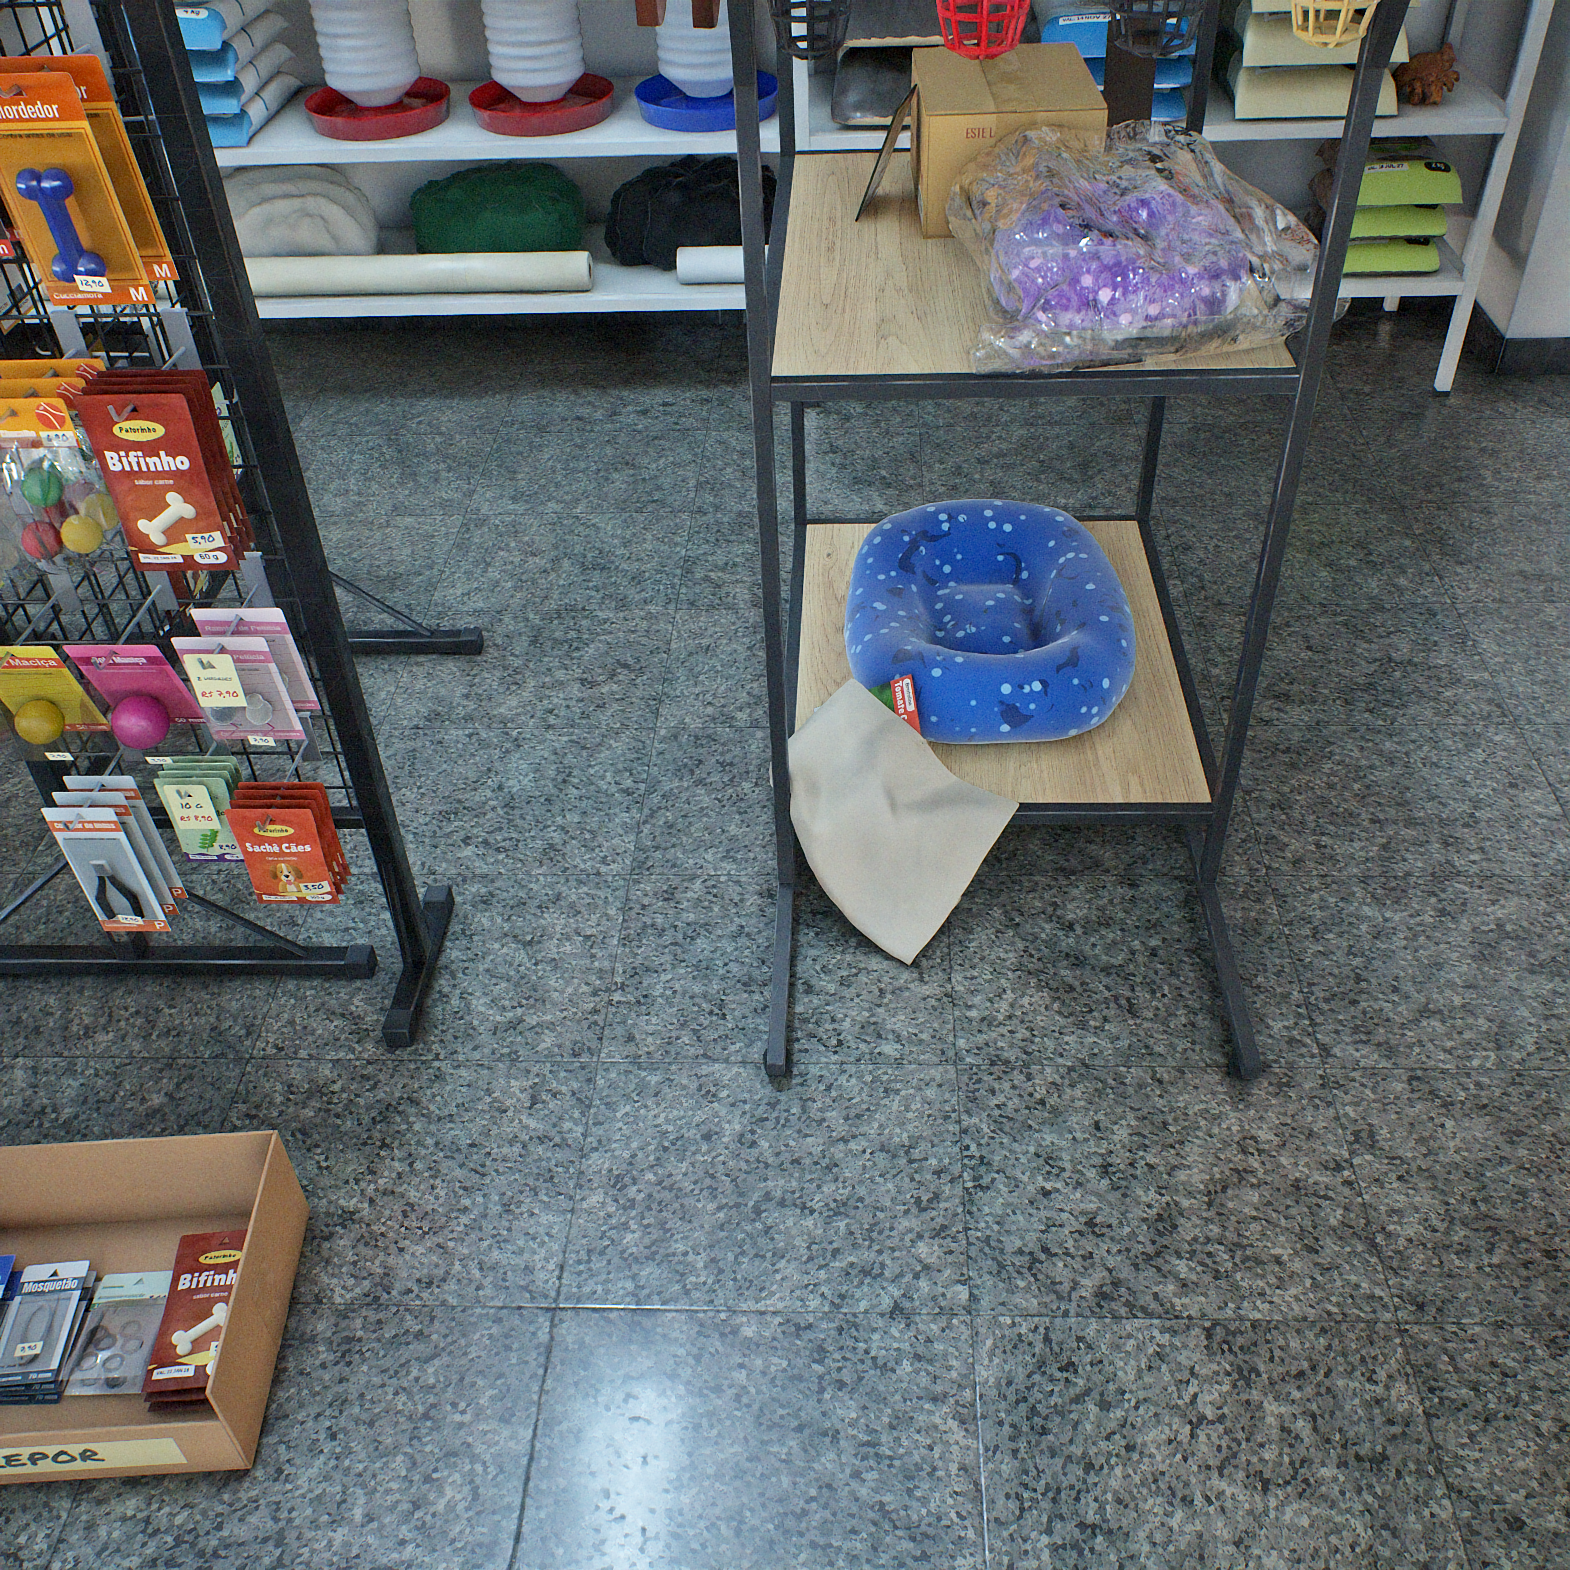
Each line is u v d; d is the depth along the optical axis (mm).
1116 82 1842
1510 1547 1301
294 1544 1341
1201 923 1881
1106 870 1959
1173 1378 1429
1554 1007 1756
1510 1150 1609
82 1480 1393
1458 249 3162
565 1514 1352
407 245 3130
